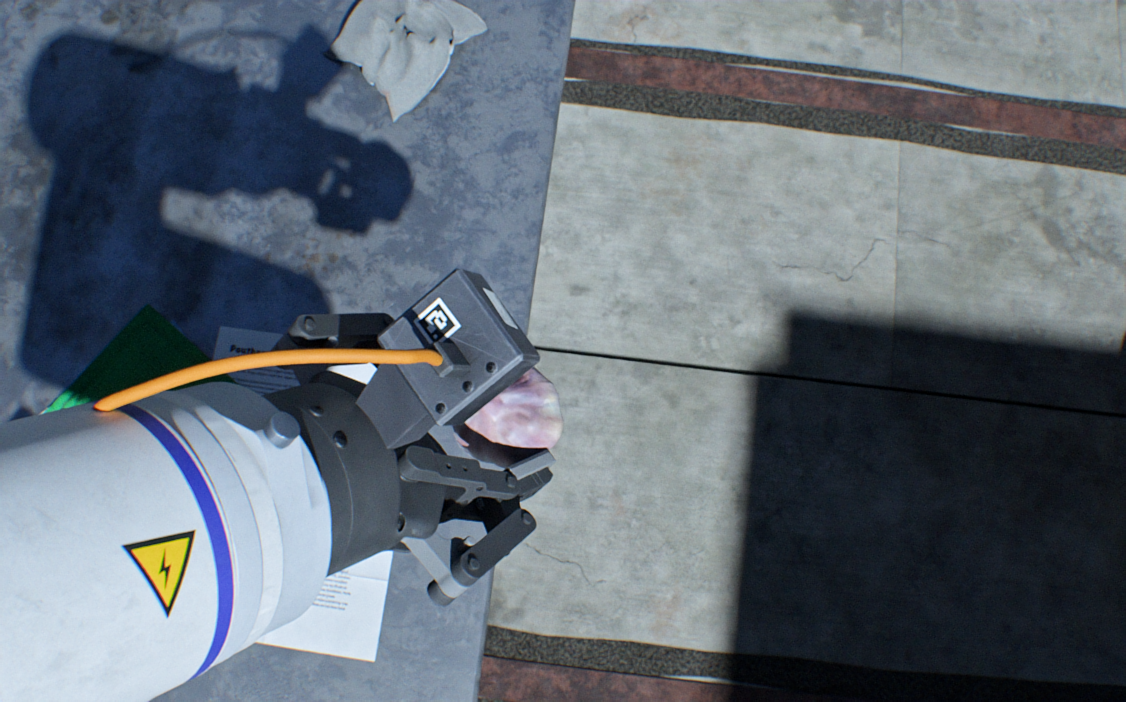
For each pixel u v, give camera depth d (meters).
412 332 0.434
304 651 0.855
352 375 0.918
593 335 1.834
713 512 1.753
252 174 0.969
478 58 1.002
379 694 0.846
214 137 0.979
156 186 0.966
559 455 1.778
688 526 1.747
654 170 1.918
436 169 0.971
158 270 0.944
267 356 0.369
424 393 0.431
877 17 2.009
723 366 1.820
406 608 0.865
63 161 0.973
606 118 1.946
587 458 1.777
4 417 0.906
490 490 0.518
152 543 0.340
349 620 0.862
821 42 1.993
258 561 0.376
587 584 1.721
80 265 0.945
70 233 0.953
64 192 0.964
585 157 1.924
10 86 0.995
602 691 1.672
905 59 1.985
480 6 1.018
